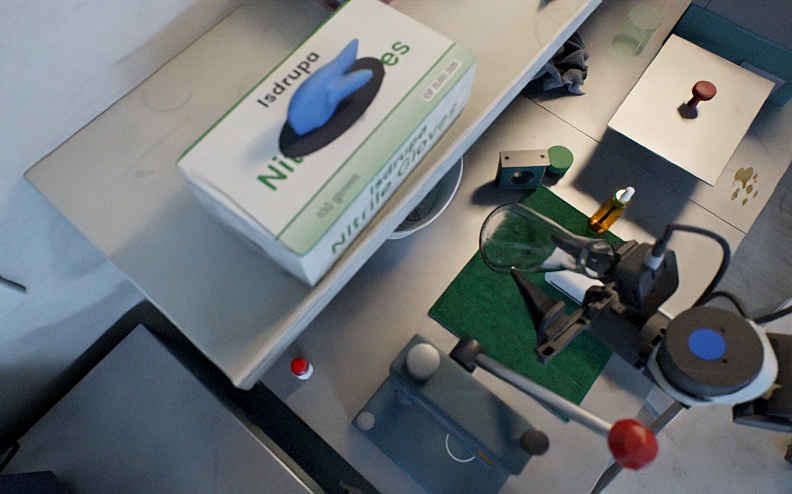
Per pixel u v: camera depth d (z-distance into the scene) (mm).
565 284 644
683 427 691
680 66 739
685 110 708
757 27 746
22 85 363
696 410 700
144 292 364
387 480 612
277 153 332
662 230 741
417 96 350
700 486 662
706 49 818
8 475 490
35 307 512
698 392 365
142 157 410
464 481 598
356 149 333
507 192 768
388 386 643
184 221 386
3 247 436
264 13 472
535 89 846
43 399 621
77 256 514
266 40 459
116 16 387
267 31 463
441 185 736
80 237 501
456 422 375
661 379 399
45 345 561
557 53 834
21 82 361
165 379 603
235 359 345
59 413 588
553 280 655
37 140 399
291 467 608
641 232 740
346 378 661
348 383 658
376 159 330
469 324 683
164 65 452
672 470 670
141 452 571
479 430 372
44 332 546
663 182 774
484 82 437
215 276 368
